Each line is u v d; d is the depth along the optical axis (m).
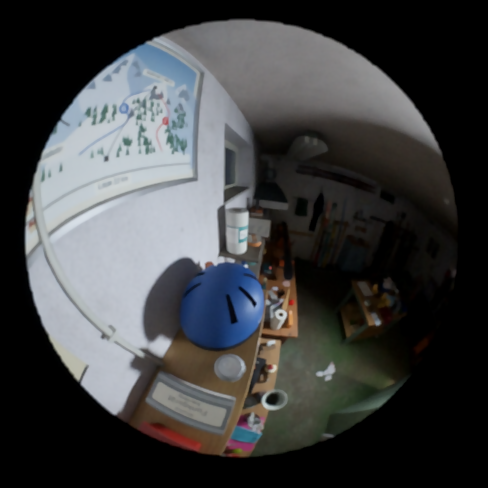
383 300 0.991
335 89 0.169
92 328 0.074
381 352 0.693
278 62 0.126
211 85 0.237
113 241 0.143
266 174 1.586
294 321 0.969
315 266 2.915
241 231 0.578
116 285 0.147
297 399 0.632
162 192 0.239
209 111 0.299
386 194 1.770
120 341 0.113
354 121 0.323
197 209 0.396
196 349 0.287
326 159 1.654
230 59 0.127
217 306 0.236
